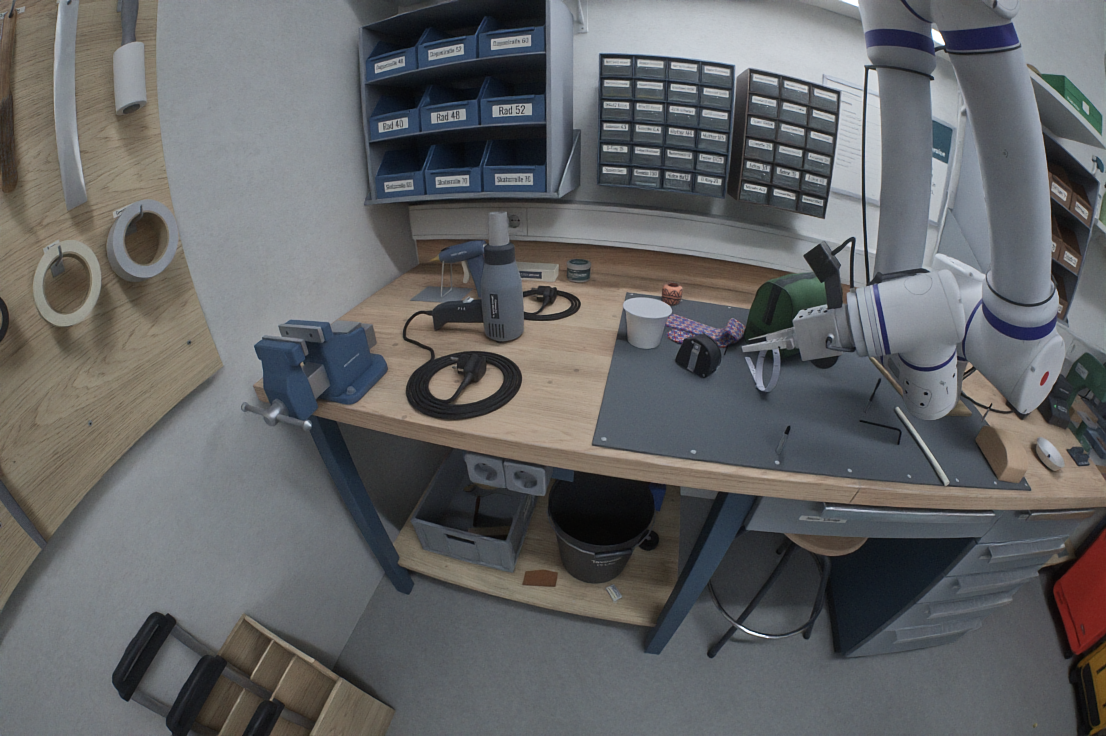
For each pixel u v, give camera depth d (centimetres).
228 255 57.4
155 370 43.3
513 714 89.4
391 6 74.5
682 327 81.6
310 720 58.3
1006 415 55.0
